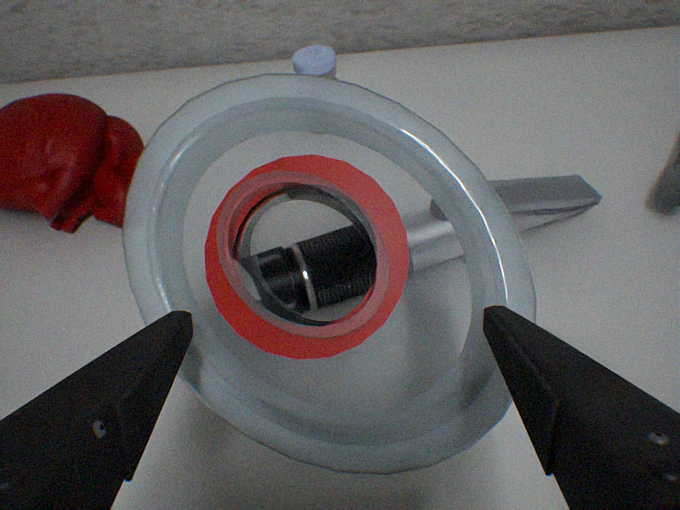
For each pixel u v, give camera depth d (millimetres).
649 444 83
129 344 125
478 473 226
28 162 328
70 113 342
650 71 395
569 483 95
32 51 490
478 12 441
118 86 477
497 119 381
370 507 223
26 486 77
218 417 258
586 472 88
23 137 330
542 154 351
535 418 108
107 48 484
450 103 400
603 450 84
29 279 334
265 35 466
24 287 330
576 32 447
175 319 141
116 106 456
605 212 312
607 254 292
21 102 351
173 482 240
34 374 287
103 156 354
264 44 472
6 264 345
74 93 479
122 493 239
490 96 399
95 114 354
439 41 460
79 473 86
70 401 99
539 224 295
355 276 267
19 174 328
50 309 316
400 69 439
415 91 416
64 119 337
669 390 239
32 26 474
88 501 89
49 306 317
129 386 106
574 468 93
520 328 130
